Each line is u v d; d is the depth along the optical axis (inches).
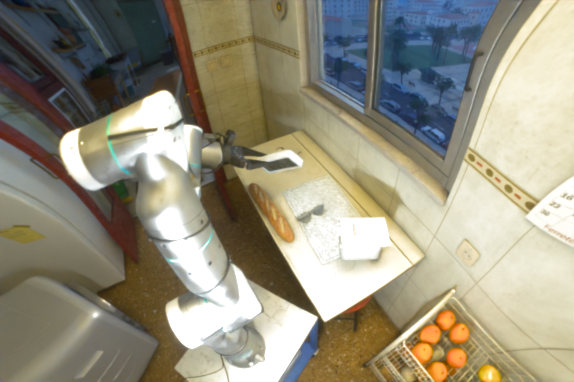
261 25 58.08
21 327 35.26
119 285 68.16
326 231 43.20
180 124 13.69
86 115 120.13
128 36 235.37
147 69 249.54
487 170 22.85
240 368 29.24
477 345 31.91
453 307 33.30
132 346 45.20
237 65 70.52
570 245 17.53
